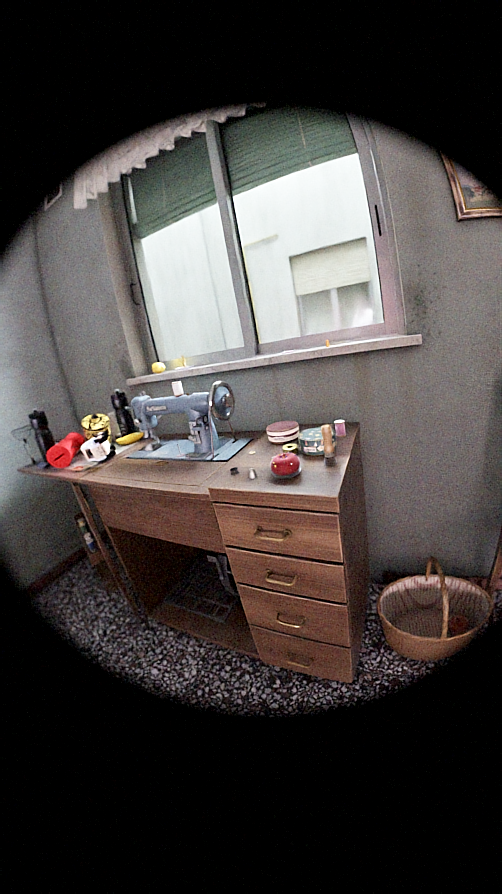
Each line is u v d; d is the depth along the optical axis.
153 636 1.009
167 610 1.057
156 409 0.949
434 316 0.781
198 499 0.690
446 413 0.845
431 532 0.975
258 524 0.609
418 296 0.782
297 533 0.574
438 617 0.885
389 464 0.965
